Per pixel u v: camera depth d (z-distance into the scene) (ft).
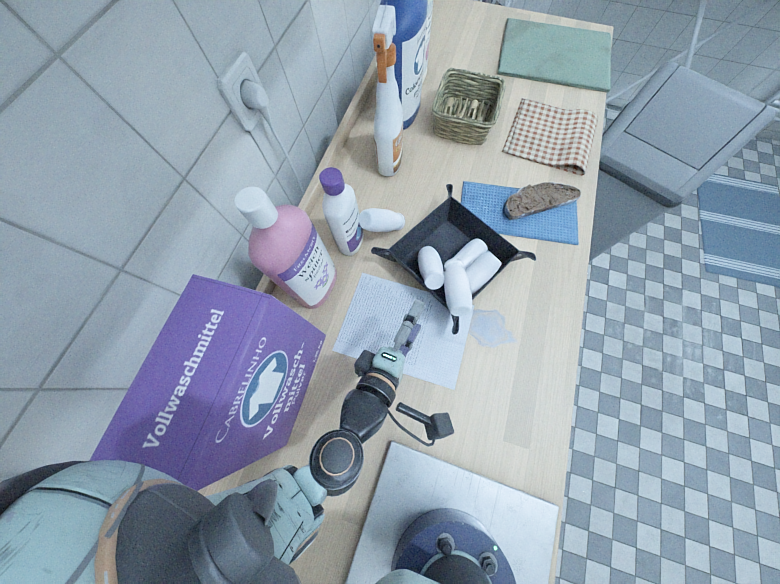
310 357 1.512
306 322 1.331
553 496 1.433
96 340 1.103
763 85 5.334
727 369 4.513
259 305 0.951
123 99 0.966
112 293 1.110
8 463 0.949
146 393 0.860
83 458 1.186
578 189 1.970
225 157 1.442
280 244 1.123
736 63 5.173
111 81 0.921
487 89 2.197
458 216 1.861
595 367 4.518
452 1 2.763
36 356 0.939
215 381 0.872
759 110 2.560
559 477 1.460
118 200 1.038
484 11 2.713
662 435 4.202
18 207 0.804
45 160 0.829
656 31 5.105
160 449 0.811
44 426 1.018
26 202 0.816
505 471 1.469
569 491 3.969
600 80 2.365
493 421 1.546
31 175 0.810
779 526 3.844
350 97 2.587
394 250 1.728
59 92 0.816
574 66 2.420
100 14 0.852
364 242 1.901
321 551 1.358
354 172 2.089
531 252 1.700
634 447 4.150
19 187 0.795
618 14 5.054
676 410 4.315
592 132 2.153
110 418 1.250
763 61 5.047
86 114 0.886
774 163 5.859
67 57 0.812
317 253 1.395
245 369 0.921
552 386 1.605
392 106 1.633
